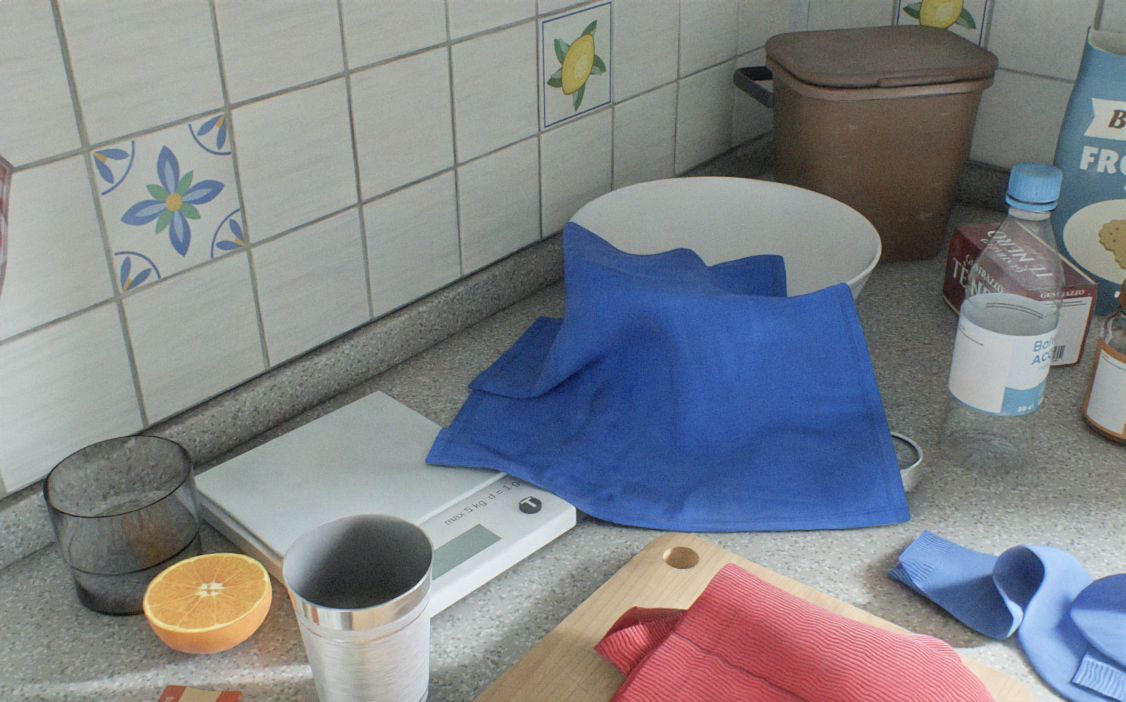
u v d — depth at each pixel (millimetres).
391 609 572
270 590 694
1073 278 937
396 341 968
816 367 858
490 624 708
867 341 1002
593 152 1101
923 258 1137
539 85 1018
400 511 766
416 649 603
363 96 872
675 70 1160
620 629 652
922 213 1108
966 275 1012
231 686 667
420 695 625
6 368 725
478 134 977
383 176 911
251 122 804
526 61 993
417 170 937
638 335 887
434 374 964
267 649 692
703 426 857
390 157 911
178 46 745
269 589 692
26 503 756
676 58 1155
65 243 729
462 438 835
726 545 769
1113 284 1018
